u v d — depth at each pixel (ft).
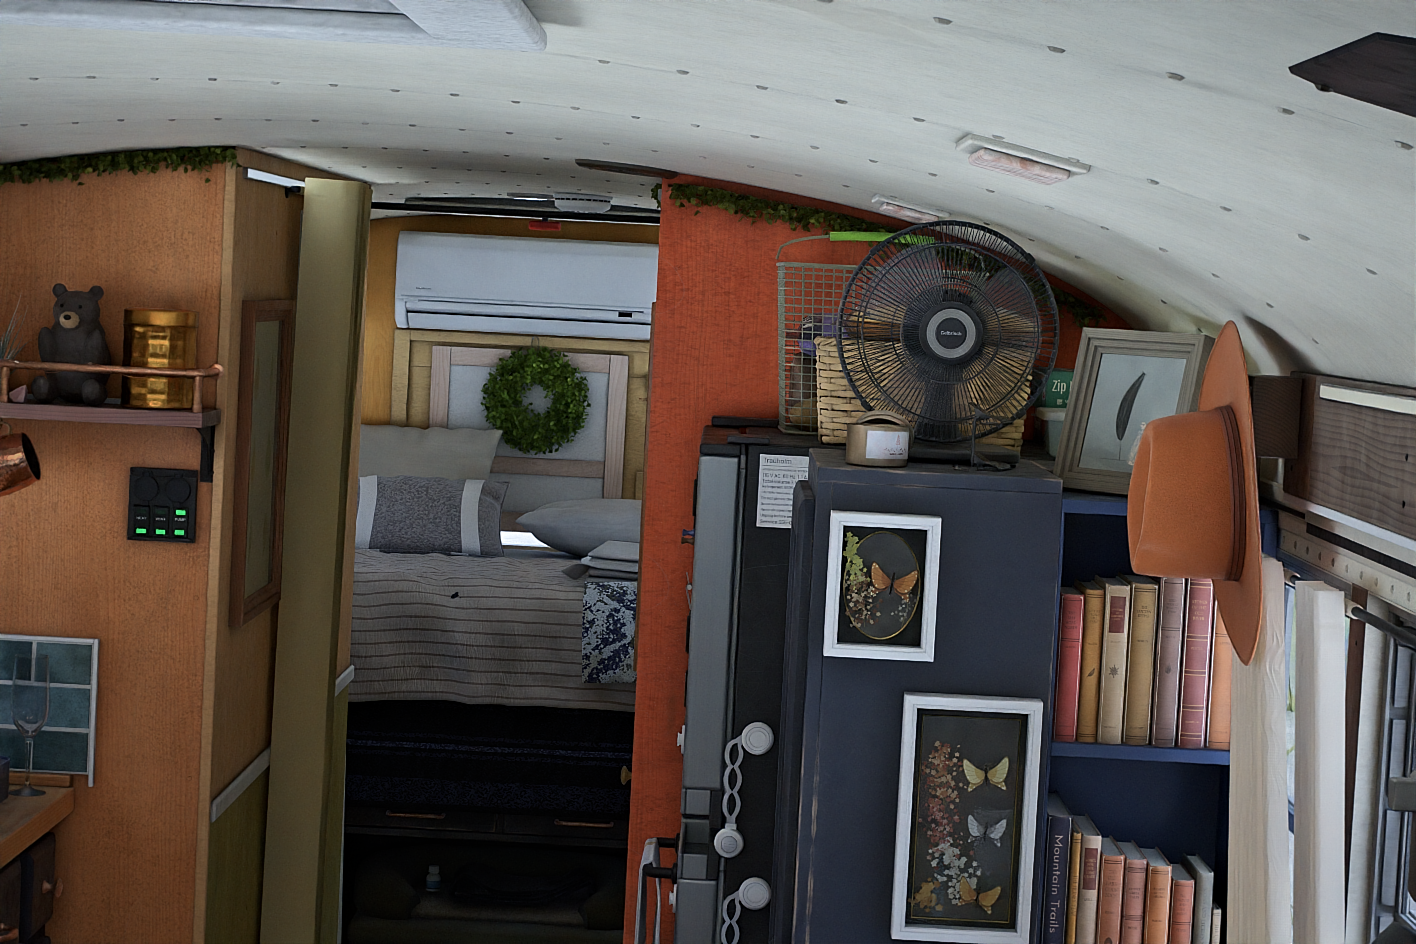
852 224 15.329
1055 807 12.381
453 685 24.749
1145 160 7.286
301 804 17.528
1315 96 5.003
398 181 20.590
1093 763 12.745
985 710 11.948
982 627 12.045
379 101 11.284
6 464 15.037
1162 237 9.865
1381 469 9.724
